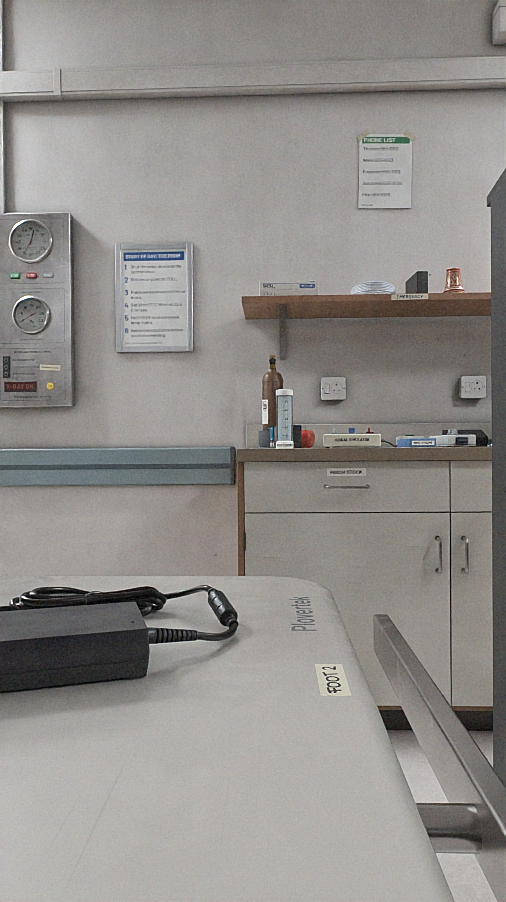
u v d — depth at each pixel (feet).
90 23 8.269
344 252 8.165
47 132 8.300
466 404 8.120
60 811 0.494
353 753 0.586
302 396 8.198
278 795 0.515
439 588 6.247
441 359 8.128
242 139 8.204
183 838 0.458
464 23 8.087
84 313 8.298
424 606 6.253
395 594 6.263
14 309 8.112
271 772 0.552
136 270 8.248
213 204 8.224
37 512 8.340
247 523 6.314
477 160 8.093
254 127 8.197
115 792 0.521
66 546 8.329
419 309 7.680
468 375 8.116
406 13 8.114
